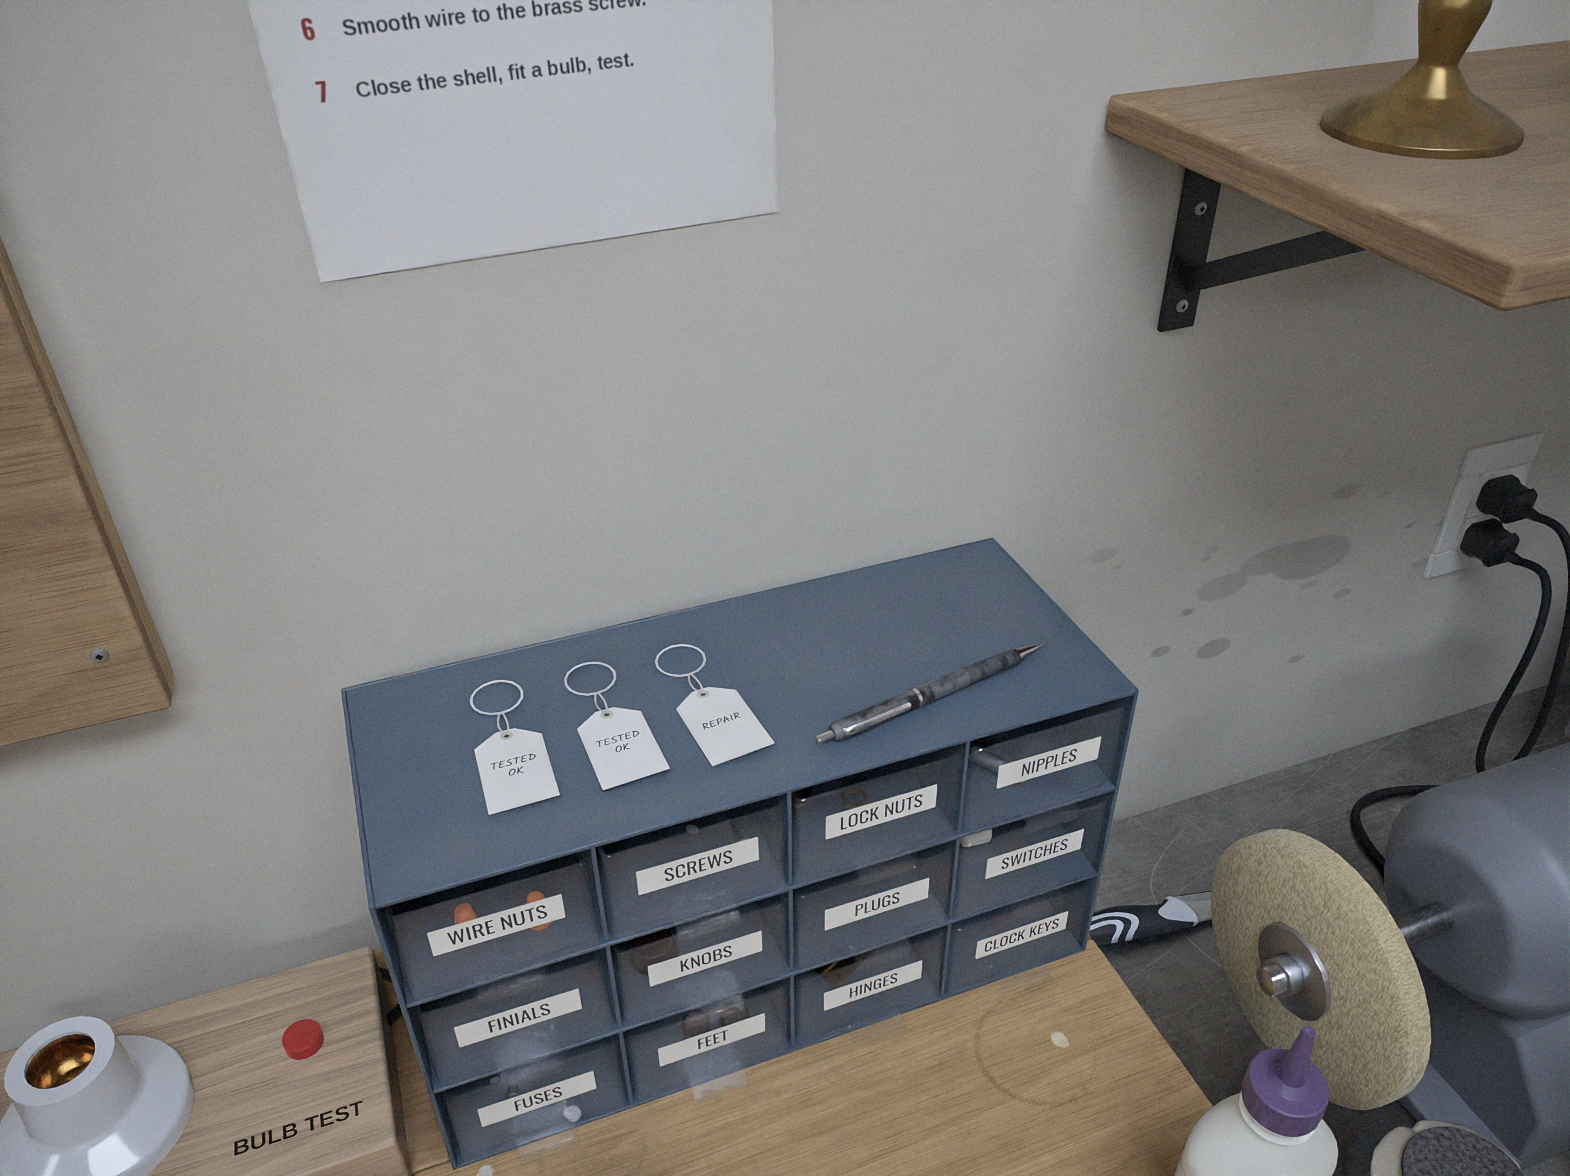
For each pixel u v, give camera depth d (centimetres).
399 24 49.2
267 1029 65.8
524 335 58.4
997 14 58.1
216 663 62.0
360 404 57.3
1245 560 86.8
